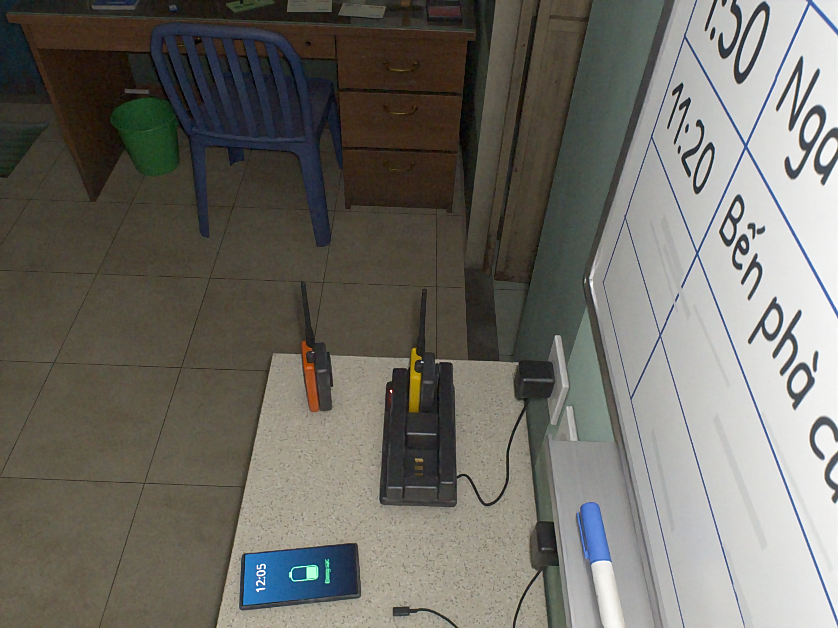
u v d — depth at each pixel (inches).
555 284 36.06
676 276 18.50
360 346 86.34
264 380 82.17
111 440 75.72
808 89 12.51
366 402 42.45
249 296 91.56
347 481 38.69
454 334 88.30
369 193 101.64
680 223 18.35
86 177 100.59
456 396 43.01
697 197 17.31
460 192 108.82
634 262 22.02
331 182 109.37
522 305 92.29
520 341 46.49
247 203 104.99
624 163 22.98
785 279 13.08
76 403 78.88
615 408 22.90
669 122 19.39
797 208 12.75
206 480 72.85
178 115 84.85
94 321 87.54
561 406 33.12
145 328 87.05
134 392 80.25
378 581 34.89
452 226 103.02
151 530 68.81
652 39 22.42
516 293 93.80
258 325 88.11
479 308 91.68
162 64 77.51
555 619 33.02
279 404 42.10
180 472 73.38
